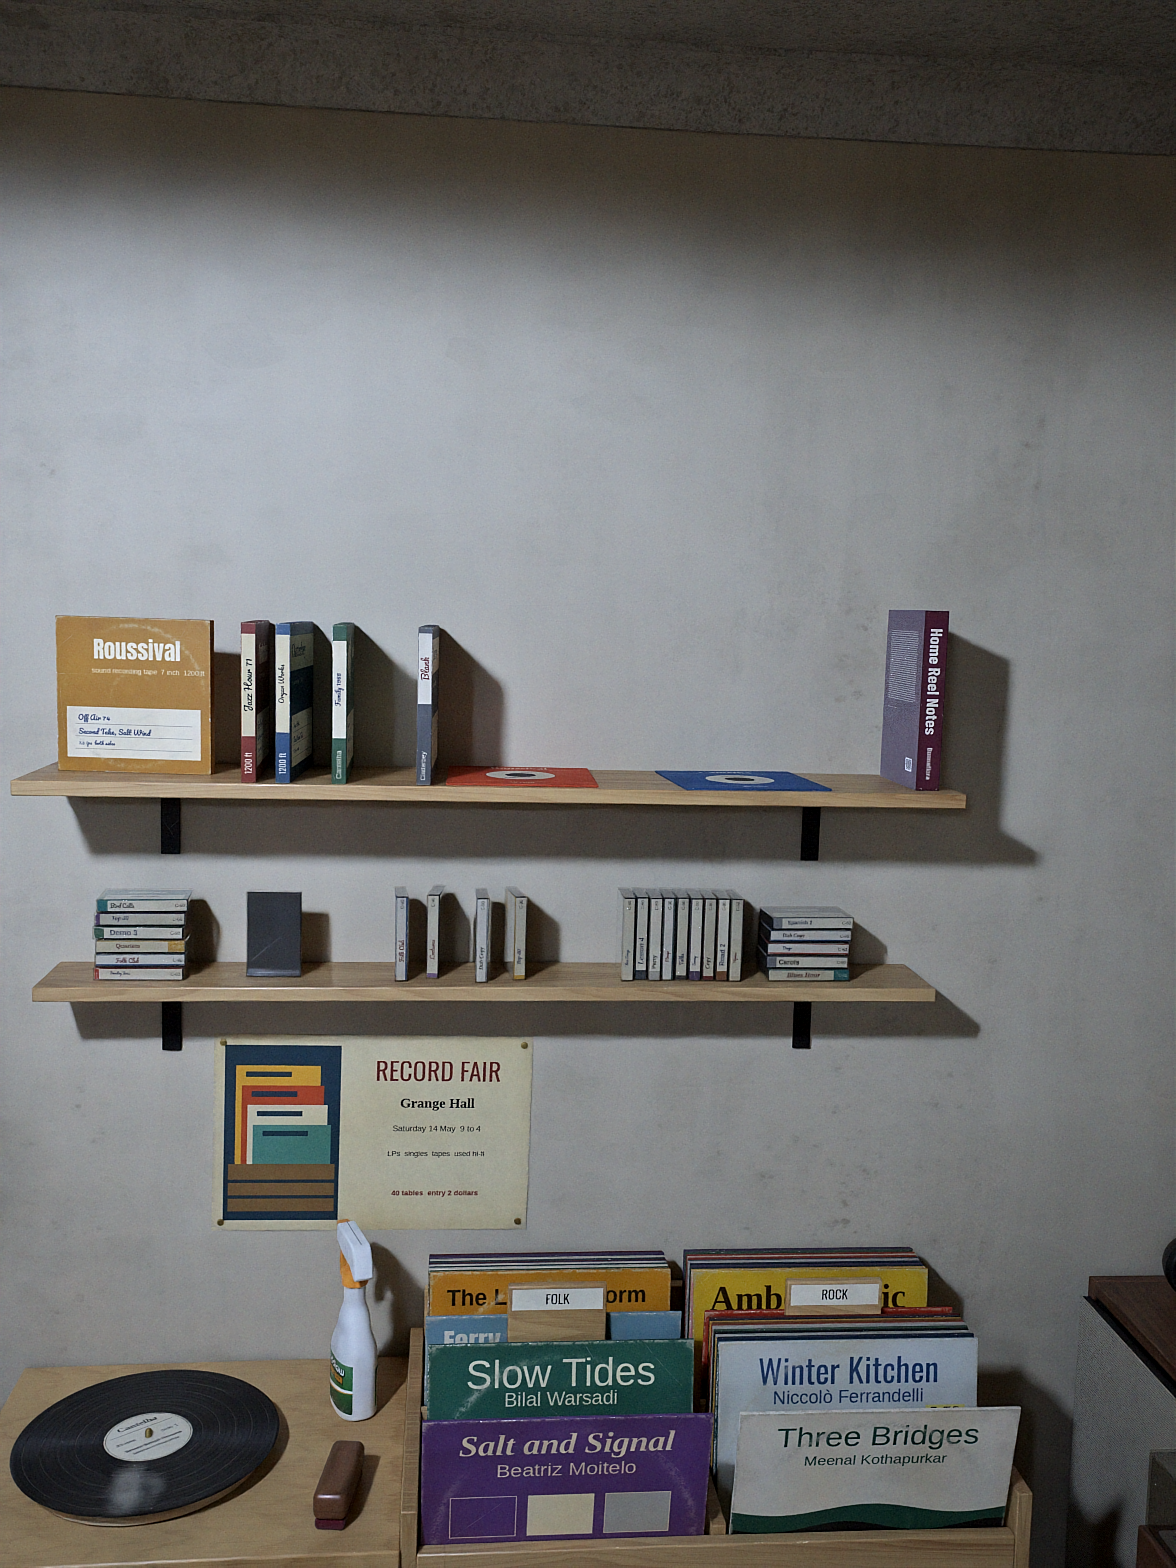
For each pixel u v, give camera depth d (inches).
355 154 71.01
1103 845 78.98
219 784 66.29
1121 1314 77.29
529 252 72.33
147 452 71.82
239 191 70.73
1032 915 79.10
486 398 73.01
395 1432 71.01
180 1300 77.32
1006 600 76.79
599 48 68.98
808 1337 69.04
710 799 68.51
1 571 71.88
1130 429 76.27
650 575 74.87
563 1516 63.63
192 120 70.14
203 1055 75.80
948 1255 81.11
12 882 73.79
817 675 76.34
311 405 72.26
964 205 74.04
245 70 69.53
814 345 74.20
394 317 72.11
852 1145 79.78
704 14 65.65
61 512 71.79
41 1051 74.99
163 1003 75.03
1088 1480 79.37
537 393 73.21
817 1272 76.03
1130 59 69.95
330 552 73.23
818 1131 79.50
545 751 75.50
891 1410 63.41
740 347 73.87
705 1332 71.52
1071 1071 80.44
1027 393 75.53
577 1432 62.29
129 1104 75.76
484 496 73.59
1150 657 77.91
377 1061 76.65
